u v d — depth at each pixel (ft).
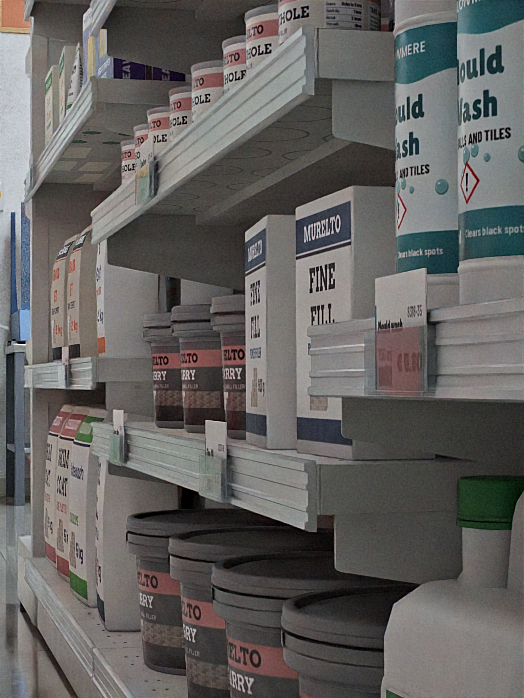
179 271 6.151
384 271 3.036
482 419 2.951
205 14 6.106
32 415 9.336
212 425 3.685
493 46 2.257
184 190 5.391
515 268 2.231
